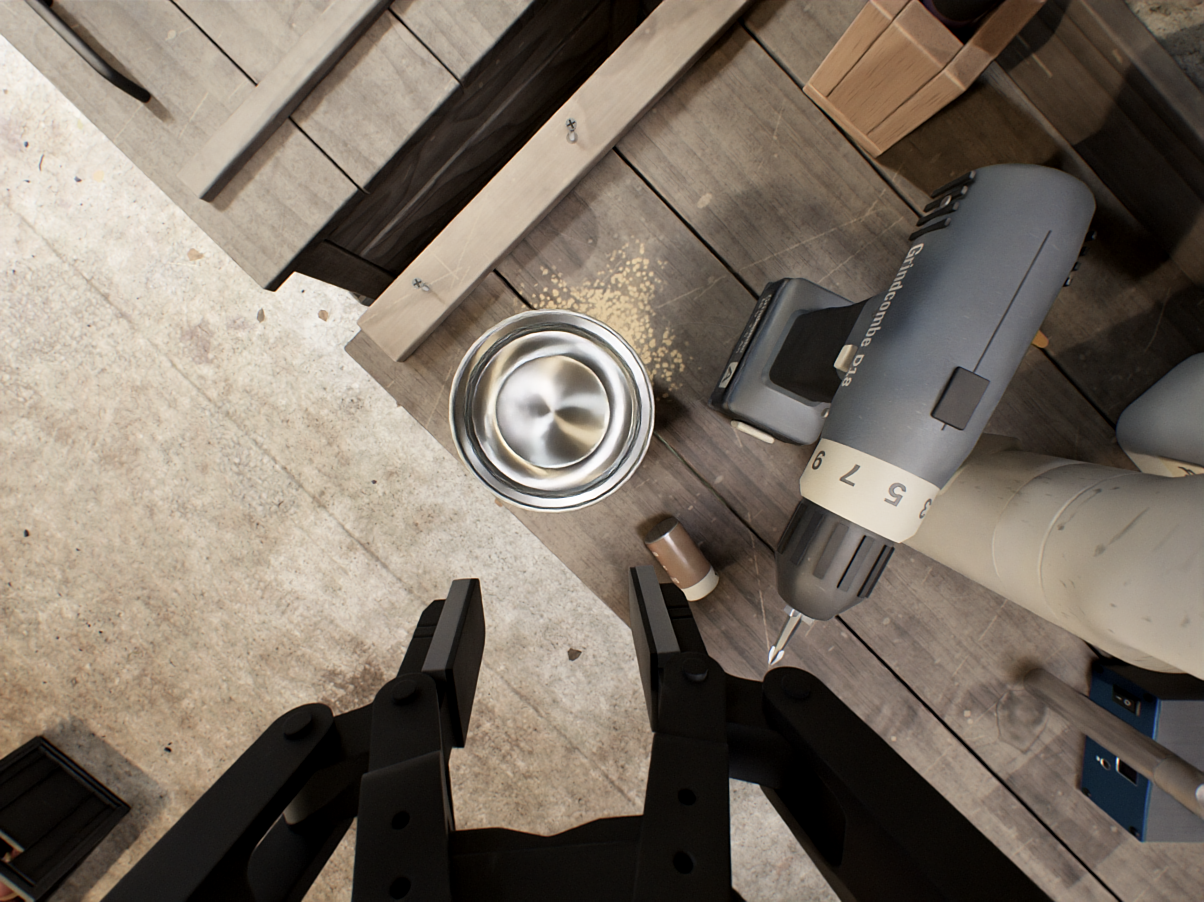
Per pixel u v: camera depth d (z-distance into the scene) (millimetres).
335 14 462
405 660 119
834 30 401
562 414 319
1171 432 376
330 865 1340
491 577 1269
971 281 202
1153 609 204
